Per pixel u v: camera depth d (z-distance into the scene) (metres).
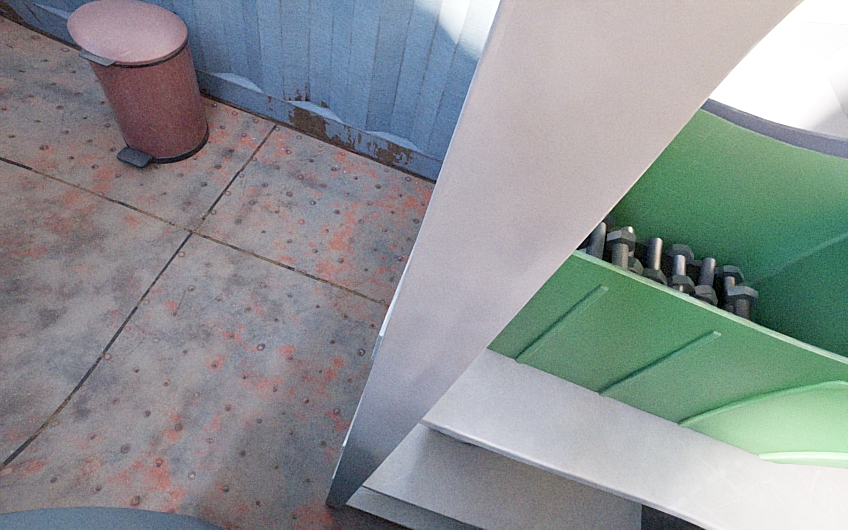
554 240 0.097
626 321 0.201
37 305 1.046
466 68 1.158
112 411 0.961
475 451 0.590
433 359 0.168
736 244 0.319
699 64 0.060
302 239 1.291
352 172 1.463
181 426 0.975
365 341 1.166
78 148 1.300
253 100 1.466
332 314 1.188
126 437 0.940
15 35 1.479
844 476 0.278
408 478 0.557
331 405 1.066
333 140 1.502
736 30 0.056
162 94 1.146
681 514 0.246
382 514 0.844
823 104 0.348
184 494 0.909
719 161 0.275
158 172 1.312
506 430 0.250
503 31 0.065
